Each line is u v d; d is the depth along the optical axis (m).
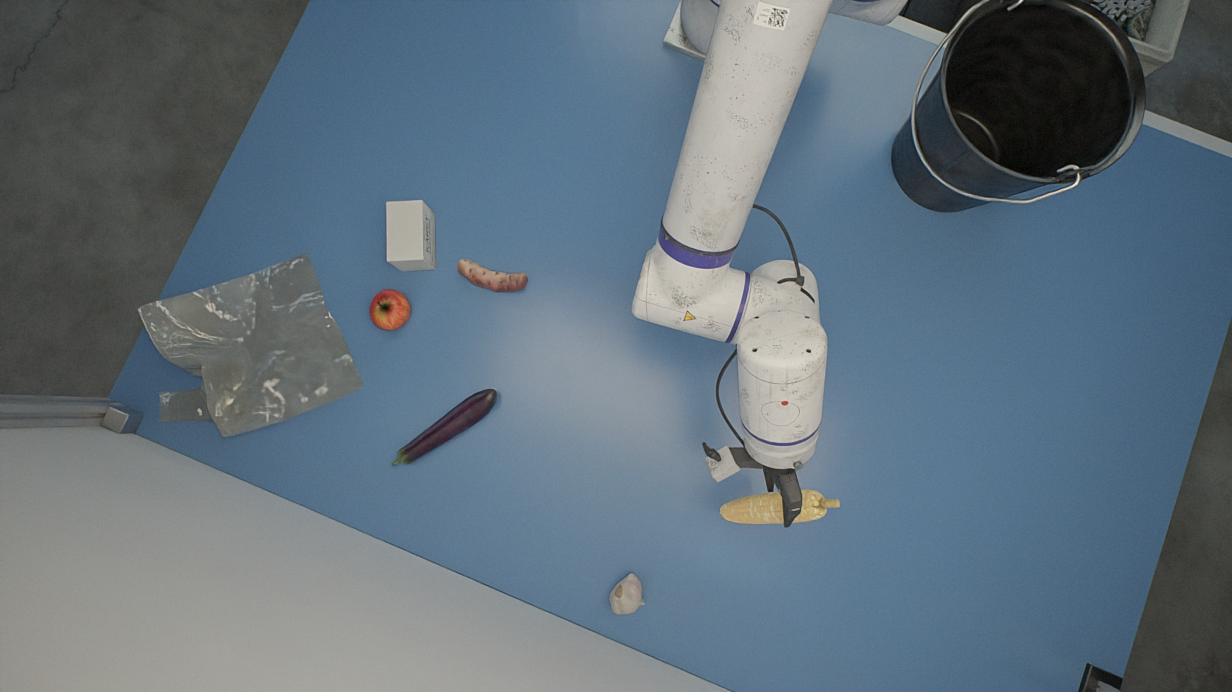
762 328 0.664
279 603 0.714
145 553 0.701
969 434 1.077
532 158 1.130
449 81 1.146
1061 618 1.043
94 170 2.033
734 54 0.534
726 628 1.038
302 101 1.139
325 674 0.617
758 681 1.028
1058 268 1.112
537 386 1.082
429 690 0.664
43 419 0.928
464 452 1.068
